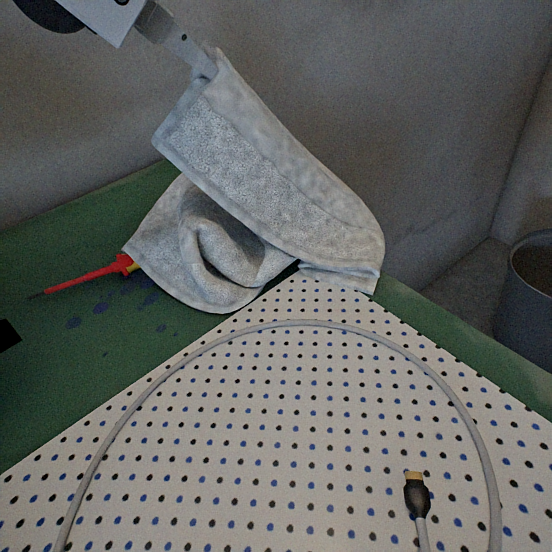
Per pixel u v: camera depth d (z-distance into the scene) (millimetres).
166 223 427
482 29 899
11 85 441
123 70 495
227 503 261
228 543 248
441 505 250
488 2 868
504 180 1379
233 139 329
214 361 332
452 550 237
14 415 322
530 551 236
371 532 244
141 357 344
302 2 600
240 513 257
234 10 544
